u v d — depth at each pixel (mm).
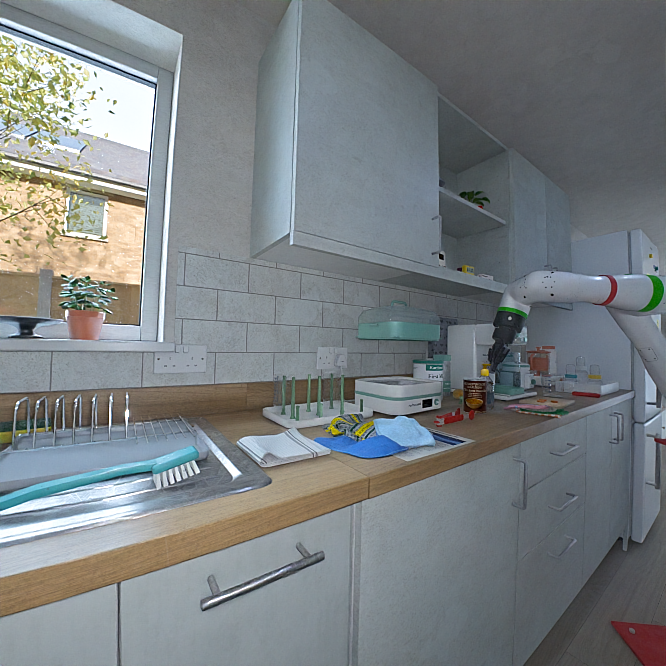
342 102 879
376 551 544
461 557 695
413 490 603
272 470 531
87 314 794
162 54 991
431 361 1242
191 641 367
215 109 982
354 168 900
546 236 1706
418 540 609
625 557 1576
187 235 929
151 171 1021
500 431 805
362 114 923
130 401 820
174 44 956
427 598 624
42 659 285
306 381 1138
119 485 461
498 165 1533
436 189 1125
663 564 1506
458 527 689
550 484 993
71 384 759
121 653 324
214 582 371
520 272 1502
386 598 556
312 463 567
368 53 945
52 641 291
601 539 1338
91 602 311
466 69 1276
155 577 347
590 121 1534
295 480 493
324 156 839
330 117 853
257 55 1068
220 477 505
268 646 424
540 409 1022
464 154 1546
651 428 1760
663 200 2302
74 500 410
